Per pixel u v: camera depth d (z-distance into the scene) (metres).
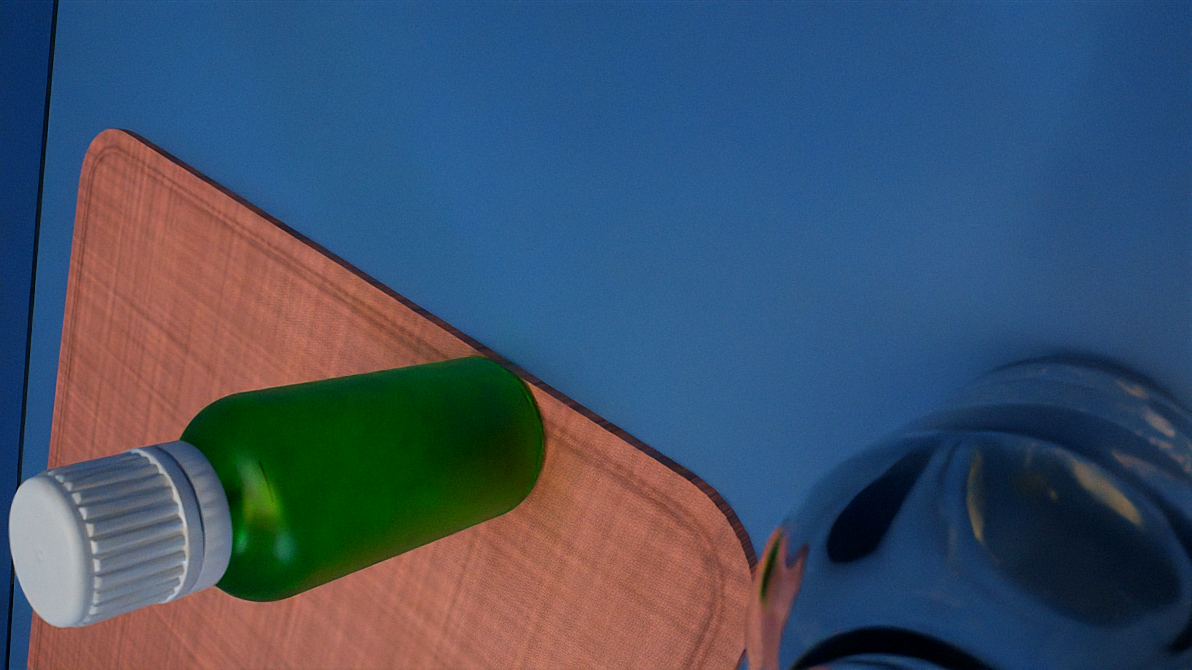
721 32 0.146
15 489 0.325
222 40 0.224
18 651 0.343
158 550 0.113
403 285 0.196
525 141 0.172
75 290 0.276
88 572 0.106
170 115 0.241
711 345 0.153
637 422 0.164
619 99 0.159
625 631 0.166
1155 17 0.112
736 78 0.145
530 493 0.176
